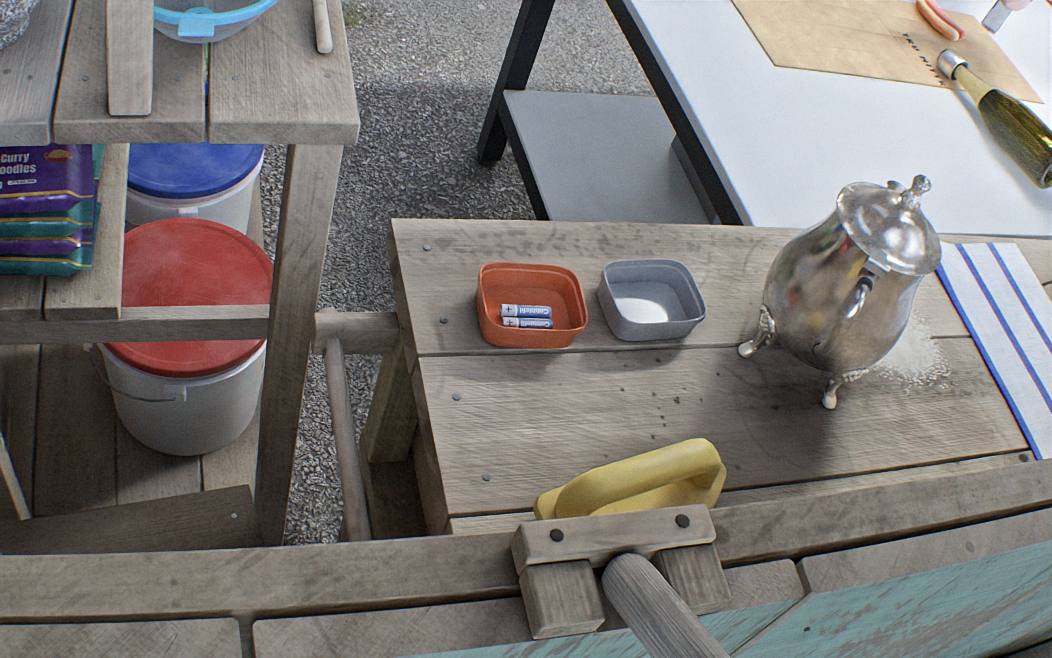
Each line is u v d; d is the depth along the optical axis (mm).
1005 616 687
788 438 862
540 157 1947
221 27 892
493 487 758
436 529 1053
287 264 987
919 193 755
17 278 1038
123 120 788
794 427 871
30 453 1451
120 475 1473
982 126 1546
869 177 1341
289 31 911
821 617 502
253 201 1895
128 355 1294
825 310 809
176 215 1551
